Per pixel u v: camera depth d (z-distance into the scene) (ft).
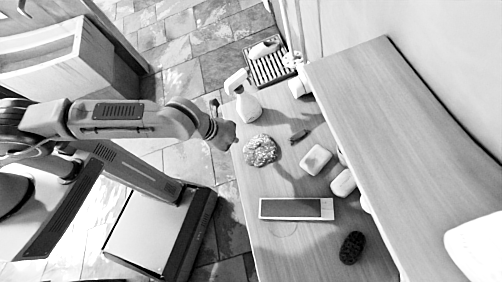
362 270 2.230
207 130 2.083
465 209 1.132
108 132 1.835
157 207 4.946
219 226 5.322
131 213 5.040
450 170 1.210
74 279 5.670
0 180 2.742
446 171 1.212
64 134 1.798
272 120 3.166
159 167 6.413
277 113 3.194
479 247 0.863
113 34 6.968
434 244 1.102
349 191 2.466
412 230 1.141
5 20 6.396
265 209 2.625
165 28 9.098
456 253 1.008
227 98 6.859
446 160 1.233
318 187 2.647
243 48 7.322
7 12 6.279
